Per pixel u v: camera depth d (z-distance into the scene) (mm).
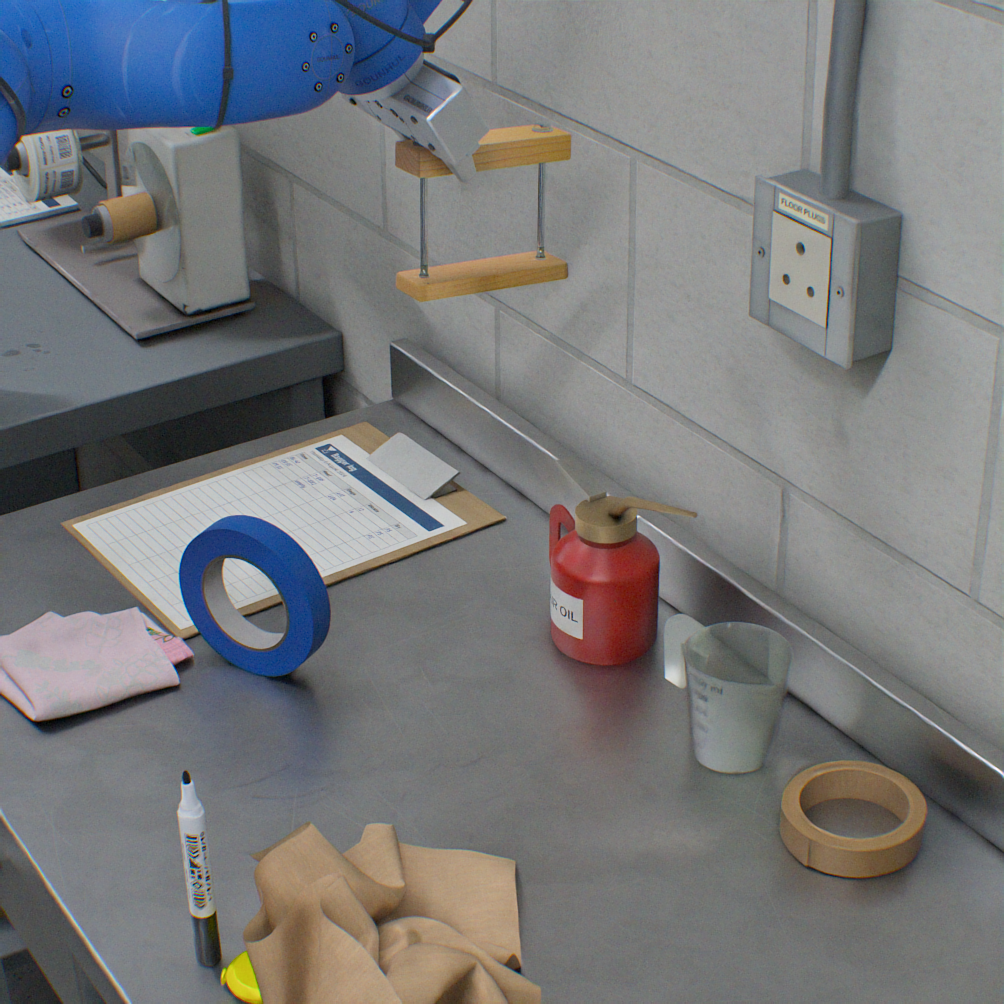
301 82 1193
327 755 1438
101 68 1132
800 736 1449
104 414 1956
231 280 2087
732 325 1493
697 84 1447
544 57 1611
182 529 1717
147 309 2096
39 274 2229
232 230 2063
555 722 1470
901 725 1387
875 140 1299
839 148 1298
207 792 1400
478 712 1483
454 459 1829
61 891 1304
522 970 1237
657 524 1602
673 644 1472
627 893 1301
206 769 1423
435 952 1138
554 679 1519
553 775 1414
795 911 1281
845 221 1280
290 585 1467
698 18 1424
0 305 2155
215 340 2063
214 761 1432
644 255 1567
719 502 1571
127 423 1975
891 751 1404
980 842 1336
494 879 1290
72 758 1435
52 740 1454
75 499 1772
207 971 1237
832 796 1383
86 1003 1380
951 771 1351
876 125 1294
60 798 1393
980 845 1334
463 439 1834
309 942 1155
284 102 1192
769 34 1361
